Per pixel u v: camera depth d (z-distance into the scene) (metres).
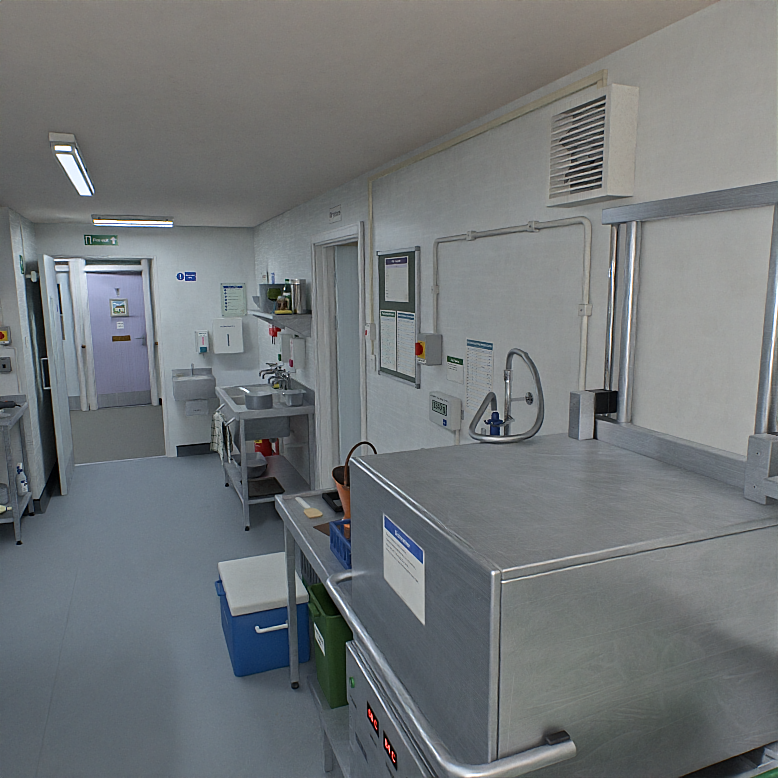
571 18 1.420
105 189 3.887
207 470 6.167
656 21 1.442
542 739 1.013
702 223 1.418
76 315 8.937
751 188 1.252
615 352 1.707
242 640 2.895
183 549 4.336
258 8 1.351
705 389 1.443
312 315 4.533
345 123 2.337
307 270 4.672
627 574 1.025
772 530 1.136
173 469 6.212
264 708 2.706
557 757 0.988
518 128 2.052
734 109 1.324
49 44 1.540
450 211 2.527
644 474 1.384
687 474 1.380
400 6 1.349
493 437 1.662
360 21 1.424
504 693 0.970
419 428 2.966
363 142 2.658
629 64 1.587
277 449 6.124
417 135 2.541
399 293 3.040
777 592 1.167
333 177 3.534
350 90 1.935
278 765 2.385
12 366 4.845
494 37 1.526
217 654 3.104
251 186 3.830
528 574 0.952
